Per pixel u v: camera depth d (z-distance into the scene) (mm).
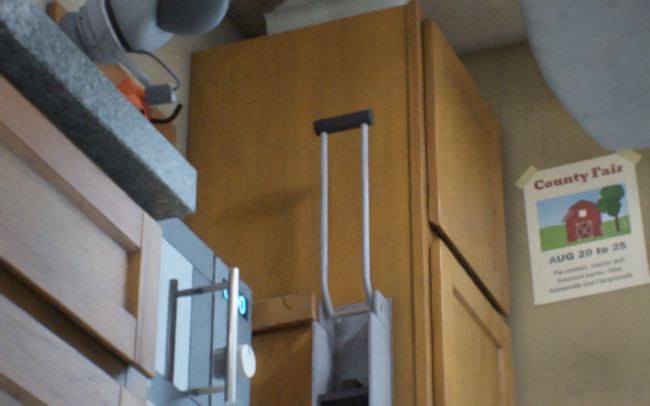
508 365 3188
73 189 1388
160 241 1515
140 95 2810
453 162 3119
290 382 2888
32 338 1284
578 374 3202
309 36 3197
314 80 3148
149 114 2786
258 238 3040
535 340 3265
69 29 1668
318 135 2991
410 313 2861
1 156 1305
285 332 2935
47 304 1357
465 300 3004
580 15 1465
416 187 2960
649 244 3264
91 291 1382
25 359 1269
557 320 3266
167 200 1541
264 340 2943
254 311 2949
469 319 3031
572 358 3221
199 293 2092
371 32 3147
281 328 2941
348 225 2982
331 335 2867
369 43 3138
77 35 1666
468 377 2961
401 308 2871
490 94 3546
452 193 3076
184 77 3240
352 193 3008
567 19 1471
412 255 2908
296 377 2888
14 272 1286
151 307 1476
